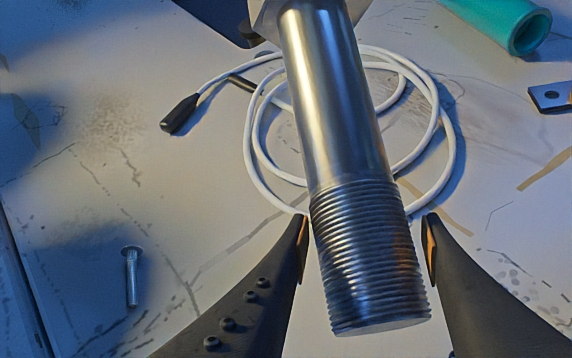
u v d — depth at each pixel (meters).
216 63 0.482
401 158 0.347
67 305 0.317
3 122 0.484
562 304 0.255
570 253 0.274
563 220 0.289
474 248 0.287
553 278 0.266
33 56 0.570
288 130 0.392
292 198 0.342
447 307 0.103
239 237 0.327
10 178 0.420
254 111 0.418
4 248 0.366
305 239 0.134
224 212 0.345
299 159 0.367
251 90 0.429
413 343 0.257
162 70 0.493
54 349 0.298
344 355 0.259
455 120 0.363
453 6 0.431
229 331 0.088
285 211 0.330
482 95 0.376
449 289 0.102
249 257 0.315
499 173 0.321
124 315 0.303
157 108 0.449
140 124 0.437
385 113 0.383
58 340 0.300
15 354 0.300
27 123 0.474
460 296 0.096
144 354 0.282
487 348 0.080
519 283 0.268
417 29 0.454
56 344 0.299
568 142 0.328
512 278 0.270
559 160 0.319
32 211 0.386
